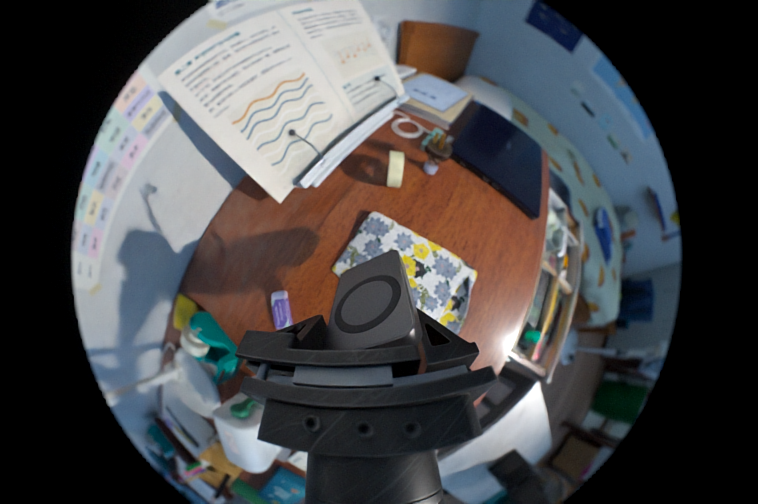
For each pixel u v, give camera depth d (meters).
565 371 0.825
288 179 0.214
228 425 0.089
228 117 0.116
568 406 0.711
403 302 0.108
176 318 0.194
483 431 0.236
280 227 0.253
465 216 0.261
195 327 0.163
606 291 0.455
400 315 0.101
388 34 0.226
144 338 0.137
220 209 0.259
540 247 0.259
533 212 0.253
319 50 0.135
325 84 0.177
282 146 0.186
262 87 0.123
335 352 0.065
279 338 0.071
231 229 0.250
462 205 0.266
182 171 0.152
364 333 0.102
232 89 0.099
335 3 0.079
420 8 0.180
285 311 0.212
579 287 0.650
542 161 0.320
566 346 0.849
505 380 0.351
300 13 0.071
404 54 0.327
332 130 0.227
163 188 0.131
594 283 0.494
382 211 0.258
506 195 0.271
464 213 0.263
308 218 0.256
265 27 0.063
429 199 0.265
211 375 0.187
